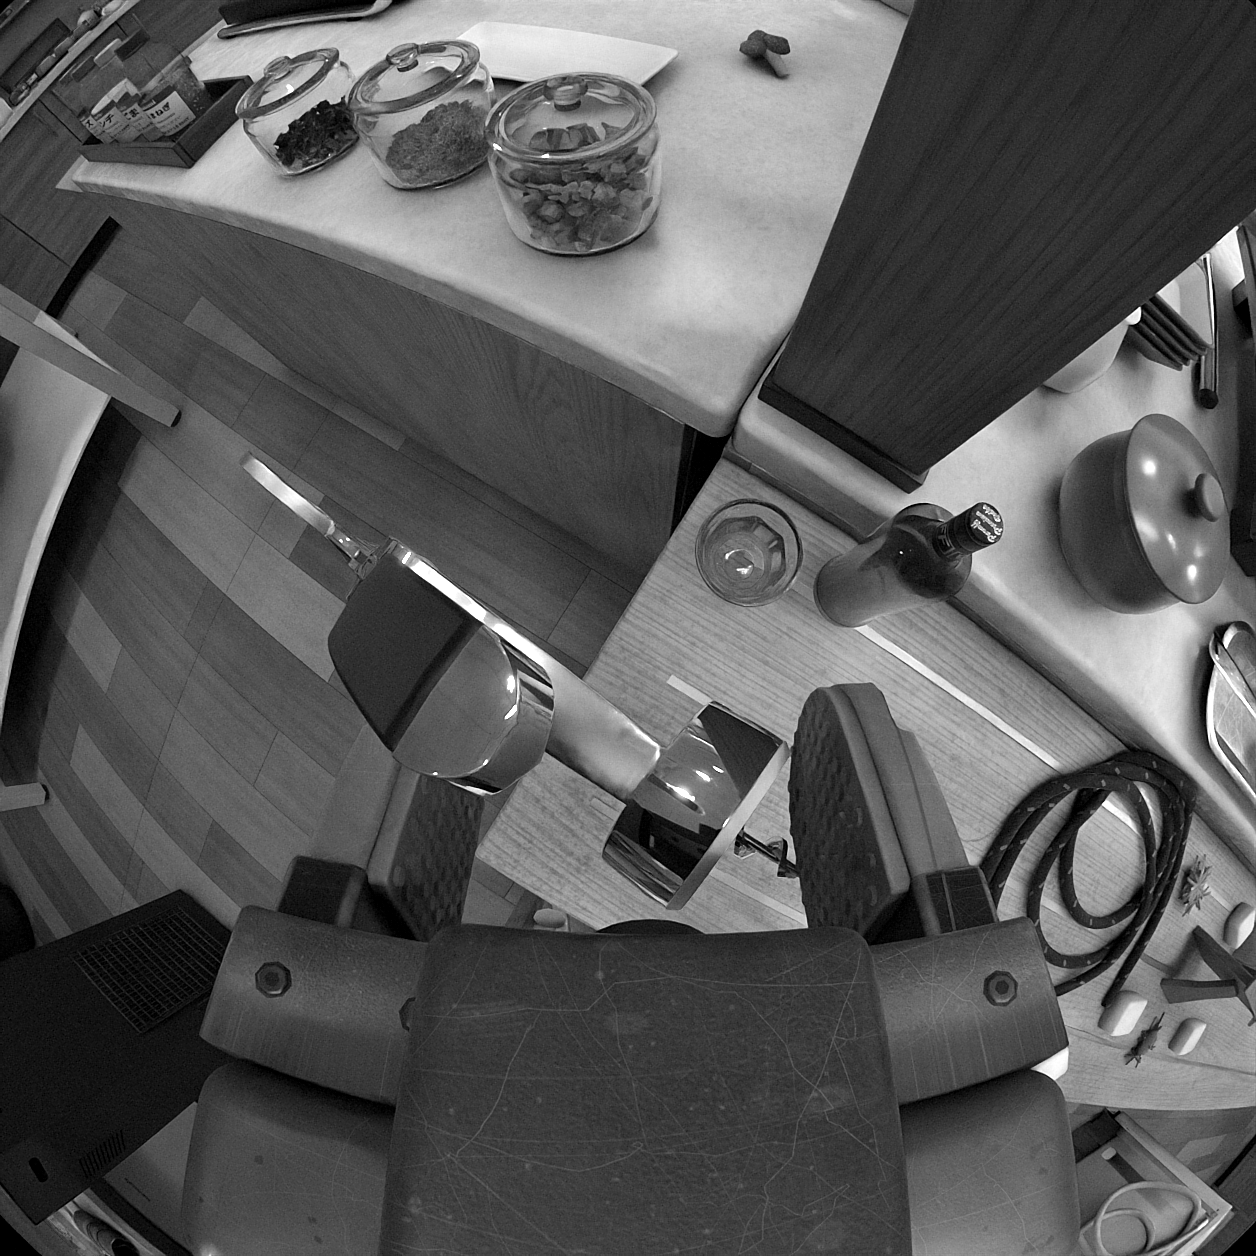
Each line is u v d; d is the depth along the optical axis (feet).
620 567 3.592
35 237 2.922
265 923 0.177
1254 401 0.921
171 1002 2.340
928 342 0.584
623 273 0.983
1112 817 1.021
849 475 0.939
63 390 3.110
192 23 2.526
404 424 3.232
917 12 0.212
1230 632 0.819
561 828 1.070
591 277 0.984
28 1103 0.734
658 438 1.240
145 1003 2.173
